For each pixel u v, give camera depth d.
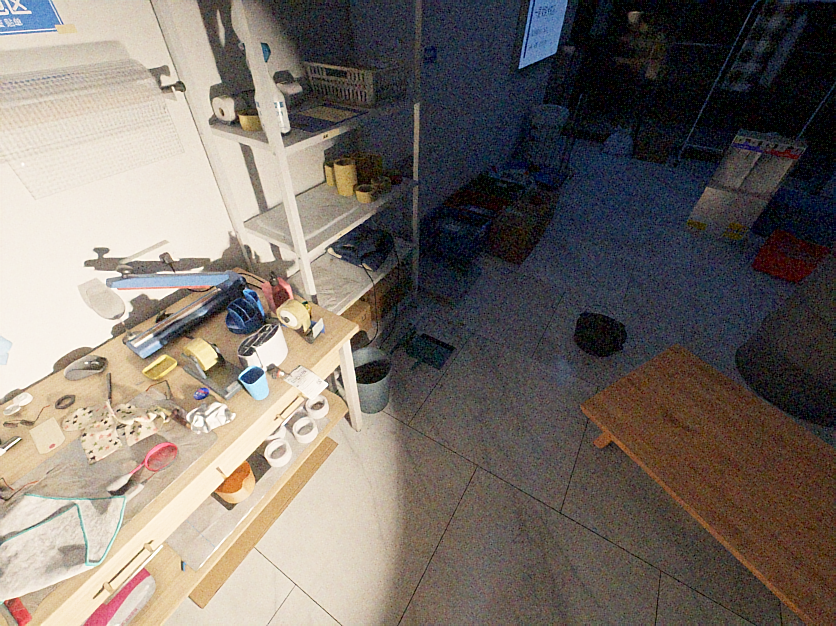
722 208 3.172
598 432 1.895
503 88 3.546
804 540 1.248
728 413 1.611
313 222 1.578
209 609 1.344
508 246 2.947
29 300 1.090
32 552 0.818
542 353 2.289
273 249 1.823
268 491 1.462
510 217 2.932
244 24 0.936
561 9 3.917
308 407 1.691
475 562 1.465
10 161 0.825
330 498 1.635
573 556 1.486
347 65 1.745
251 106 1.338
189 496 0.991
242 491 1.385
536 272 2.921
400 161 2.351
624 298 2.704
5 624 0.738
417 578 1.423
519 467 1.753
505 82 3.534
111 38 1.032
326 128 1.317
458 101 2.878
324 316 1.419
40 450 1.005
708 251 3.190
